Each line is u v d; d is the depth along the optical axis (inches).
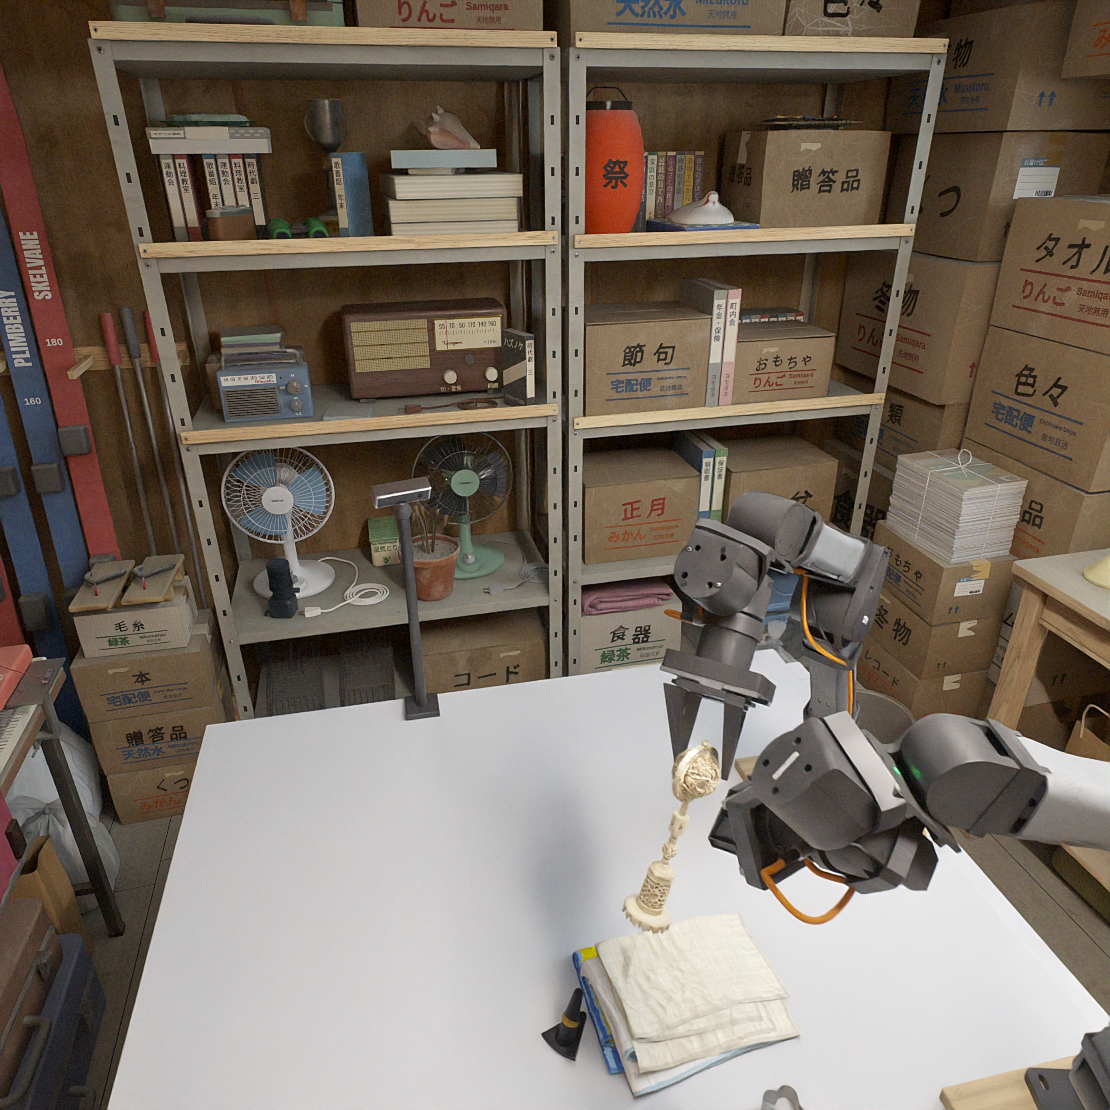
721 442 99.18
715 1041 35.43
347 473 96.66
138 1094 34.48
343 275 87.11
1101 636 65.43
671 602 98.74
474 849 46.27
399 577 93.25
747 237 76.52
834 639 39.85
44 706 59.15
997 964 39.55
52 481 84.03
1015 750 21.77
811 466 92.58
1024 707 83.57
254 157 73.70
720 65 70.04
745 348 85.59
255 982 39.03
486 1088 34.54
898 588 86.38
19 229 77.41
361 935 41.29
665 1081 34.41
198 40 60.43
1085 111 76.84
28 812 79.09
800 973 39.19
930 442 90.63
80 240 80.15
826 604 39.37
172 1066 35.51
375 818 48.49
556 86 67.69
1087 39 68.90
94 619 76.46
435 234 72.65
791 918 41.97
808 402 85.72
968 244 83.34
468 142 74.30
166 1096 34.39
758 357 86.34
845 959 39.85
